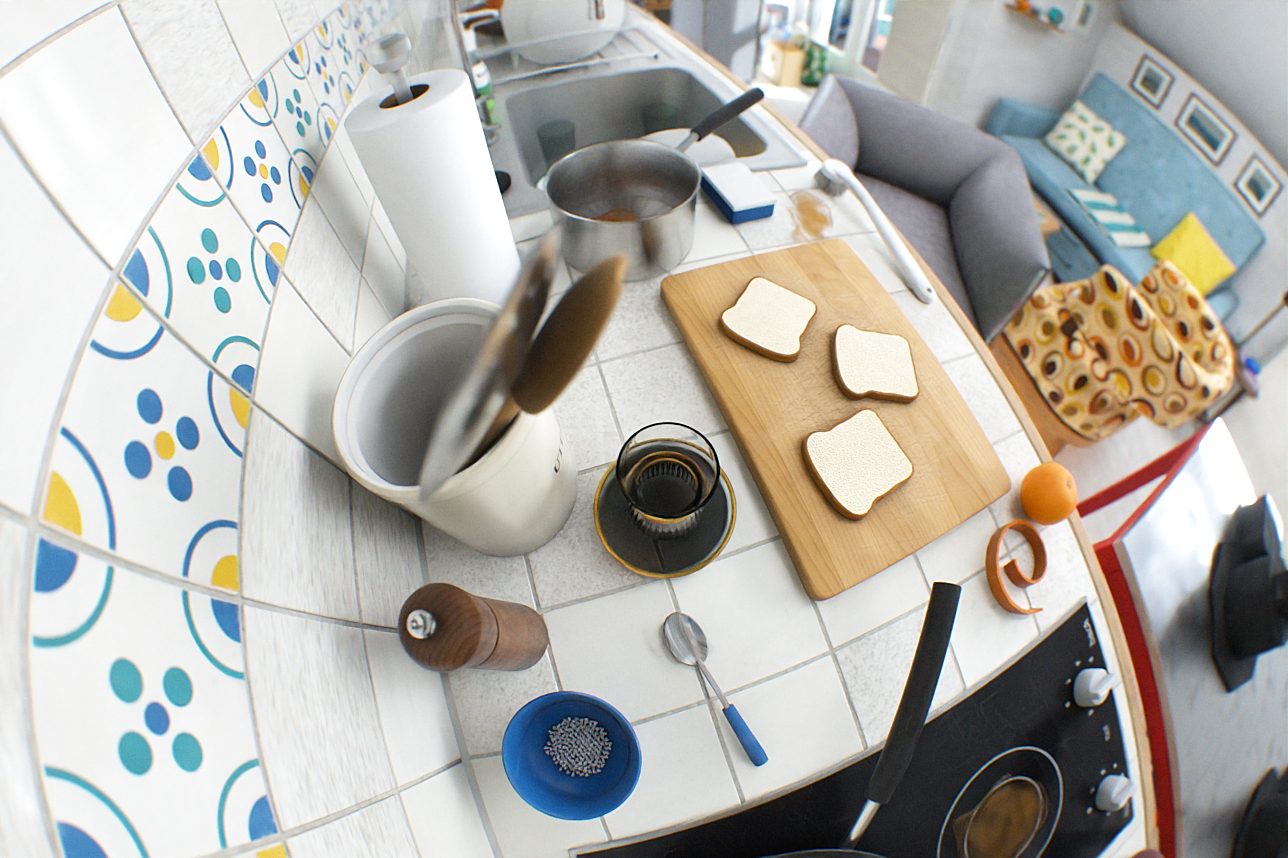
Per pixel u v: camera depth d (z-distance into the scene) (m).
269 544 0.170
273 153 0.214
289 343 0.227
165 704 0.079
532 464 0.255
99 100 0.063
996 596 0.310
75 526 0.066
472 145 0.295
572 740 0.279
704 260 0.488
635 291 0.467
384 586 0.271
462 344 0.287
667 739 0.285
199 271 0.146
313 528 0.212
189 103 0.123
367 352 0.246
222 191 0.165
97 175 0.074
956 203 1.100
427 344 0.277
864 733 0.277
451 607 0.194
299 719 0.142
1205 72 0.652
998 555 0.312
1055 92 1.589
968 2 1.261
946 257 1.083
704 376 0.410
